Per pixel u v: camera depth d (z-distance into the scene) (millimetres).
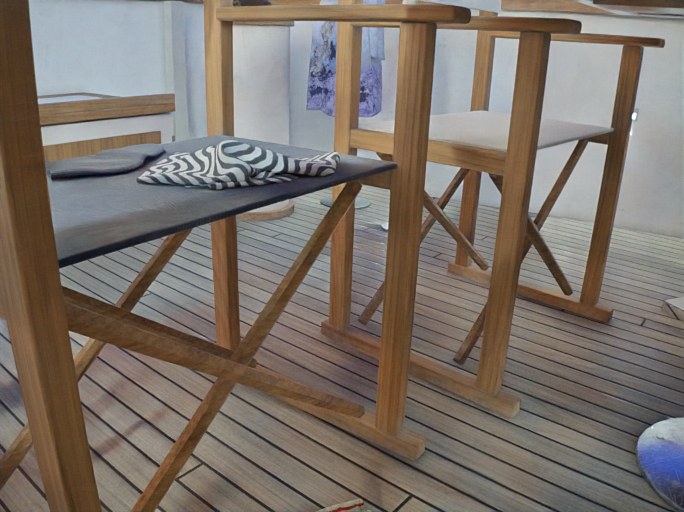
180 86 2375
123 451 891
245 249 1783
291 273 748
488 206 2356
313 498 817
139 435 931
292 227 2005
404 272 817
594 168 2136
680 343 1286
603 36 1214
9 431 915
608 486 847
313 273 1619
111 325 497
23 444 729
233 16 854
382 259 1741
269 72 1913
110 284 1497
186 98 2413
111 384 1066
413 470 880
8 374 1075
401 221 797
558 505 811
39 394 391
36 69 1950
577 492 836
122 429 943
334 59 2066
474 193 1541
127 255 1700
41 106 1453
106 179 641
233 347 1097
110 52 2149
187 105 2484
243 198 580
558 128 1200
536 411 1033
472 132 1080
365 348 1207
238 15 847
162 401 1024
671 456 888
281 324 1325
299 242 1860
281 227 2001
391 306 846
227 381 682
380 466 887
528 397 1075
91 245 438
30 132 340
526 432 974
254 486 835
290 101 2650
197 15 2403
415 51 717
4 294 380
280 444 928
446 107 2329
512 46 2141
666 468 864
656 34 1905
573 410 1036
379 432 924
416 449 890
